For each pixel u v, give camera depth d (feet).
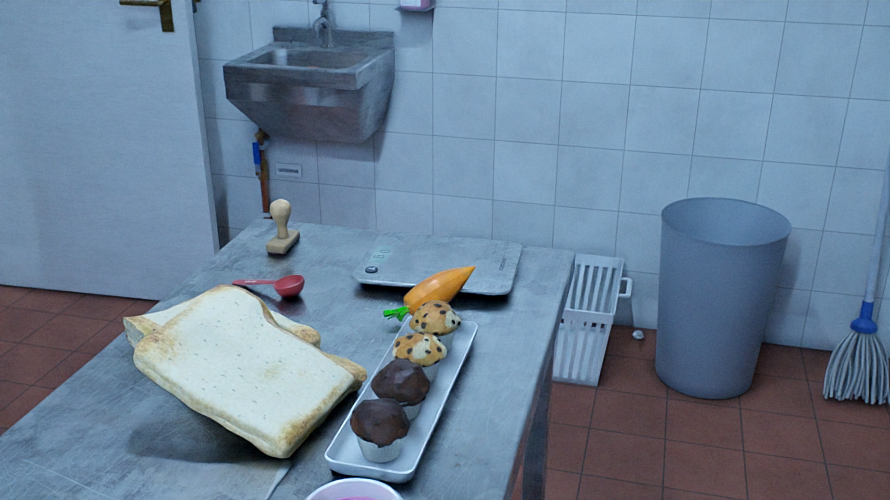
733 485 7.167
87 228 9.819
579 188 9.066
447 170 9.353
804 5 7.851
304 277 4.080
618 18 8.293
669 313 8.174
